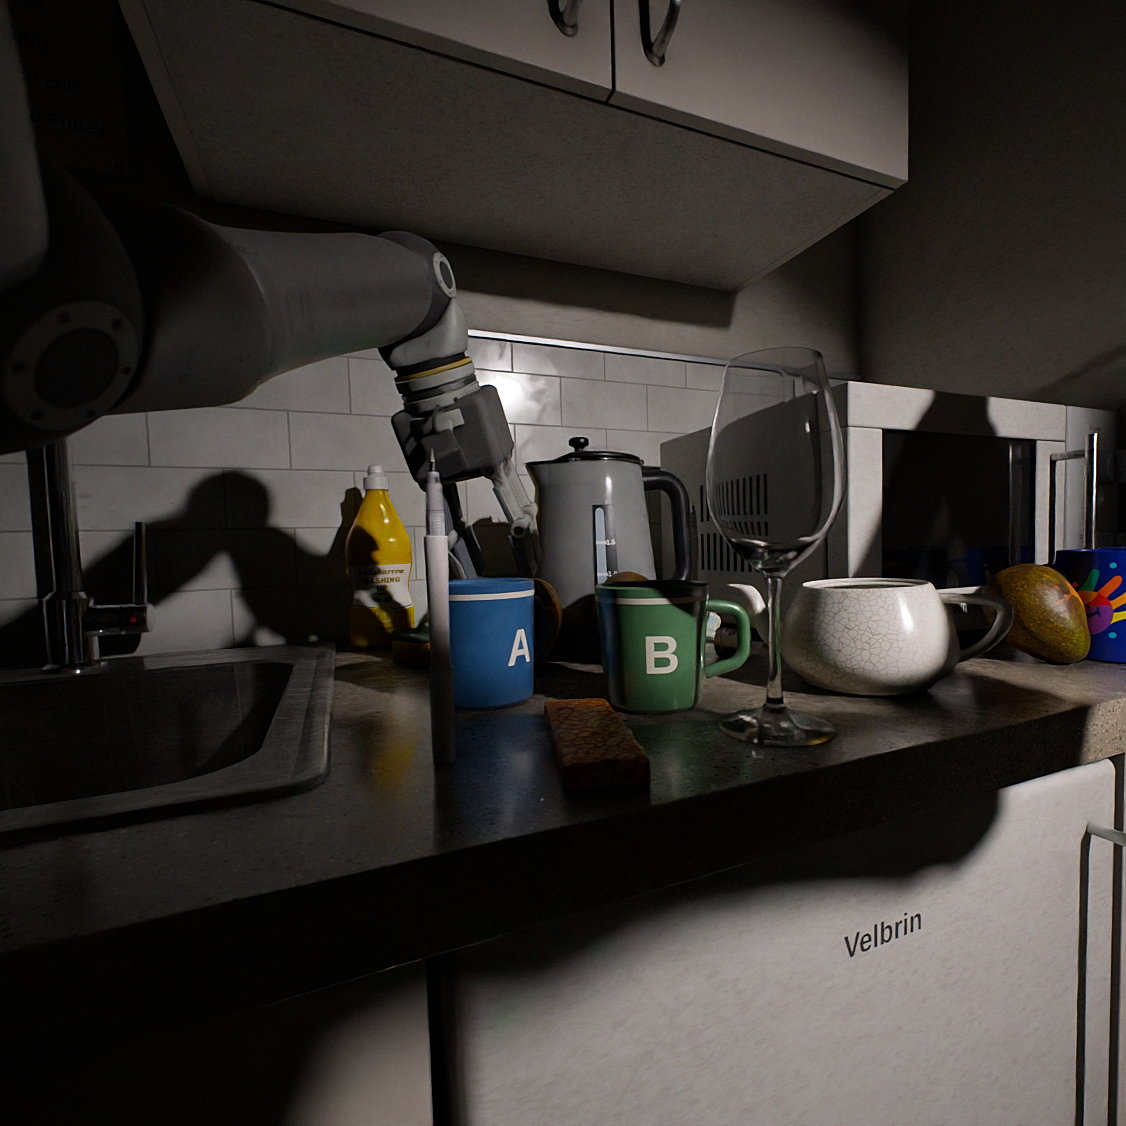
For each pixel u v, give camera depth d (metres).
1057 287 0.816
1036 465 0.666
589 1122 0.299
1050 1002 0.455
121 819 0.260
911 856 0.386
